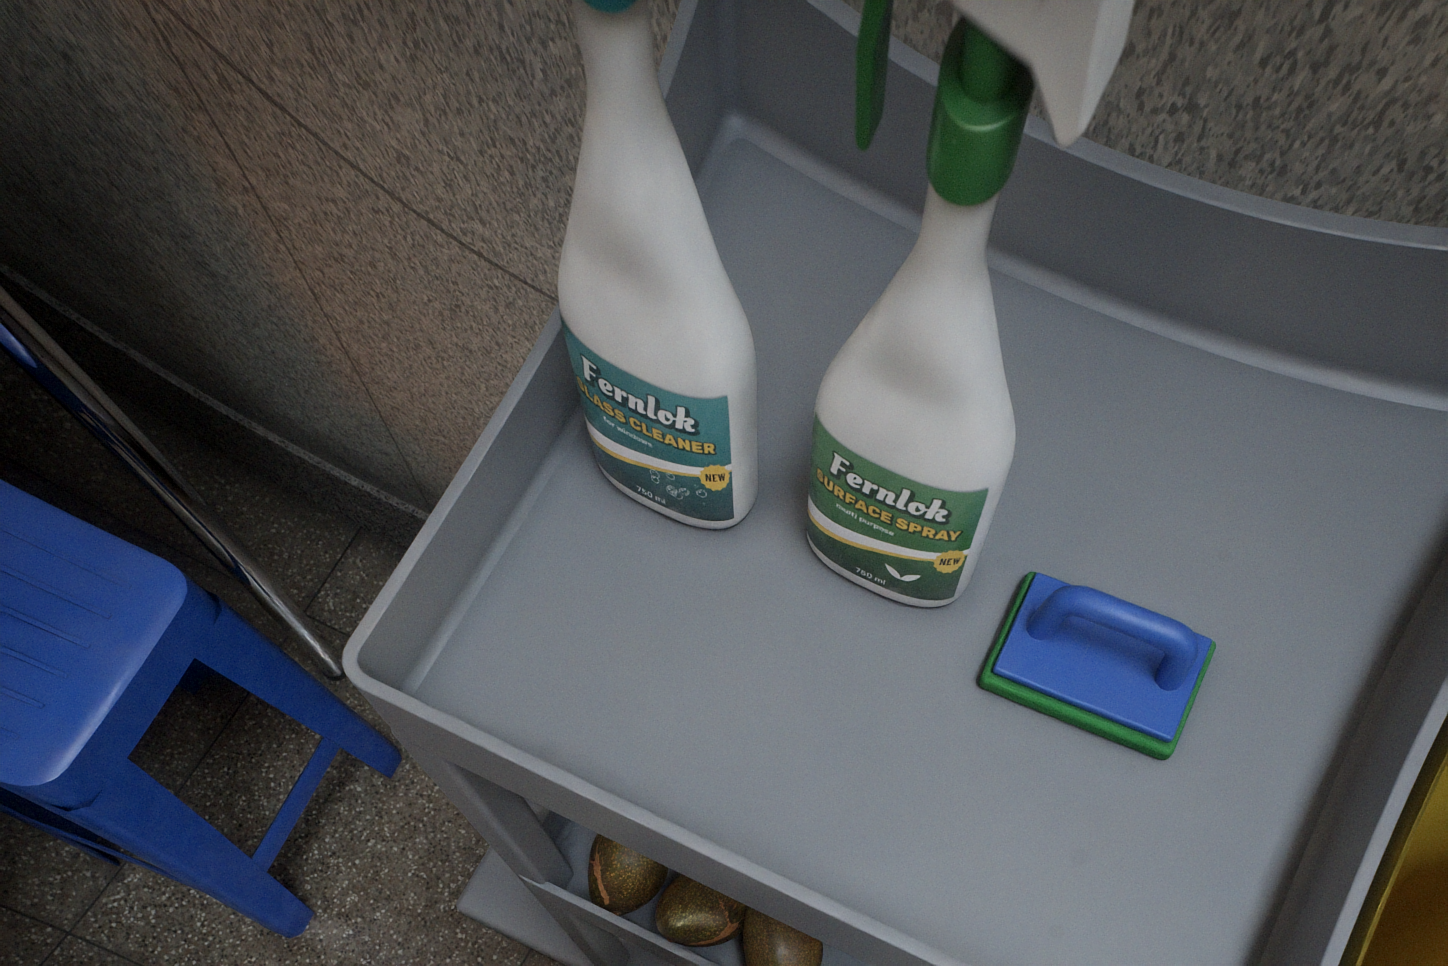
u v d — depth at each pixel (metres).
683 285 0.430
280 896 1.306
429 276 0.970
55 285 1.415
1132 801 0.533
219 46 0.922
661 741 0.538
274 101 0.925
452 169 0.857
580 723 0.539
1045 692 0.531
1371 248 0.546
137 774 1.029
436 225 0.914
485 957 1.378
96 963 1.369
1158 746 0.528
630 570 0.561
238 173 1.020
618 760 0.535
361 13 0.813
